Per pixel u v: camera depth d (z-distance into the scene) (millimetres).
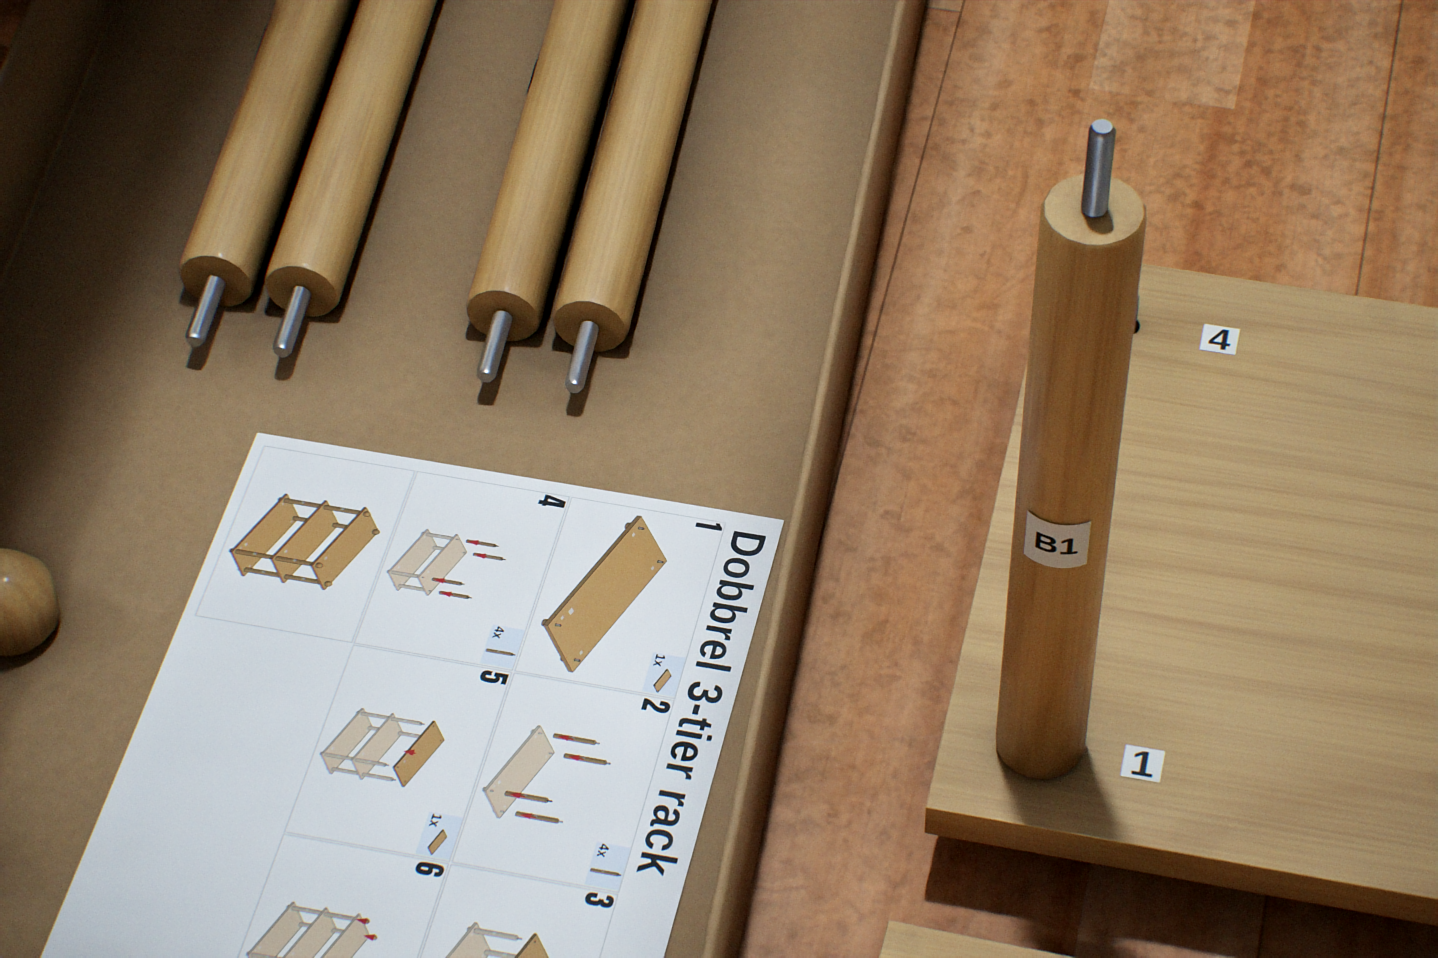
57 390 1438
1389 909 1237
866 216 1422
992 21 1584
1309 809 1251
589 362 1426
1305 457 1357
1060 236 1057
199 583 1372
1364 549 1327
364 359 1449
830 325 1364
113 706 1335
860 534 1393
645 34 1530
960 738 1271
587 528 1389
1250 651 1296
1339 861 1237
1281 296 1411
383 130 1503
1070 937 1271
